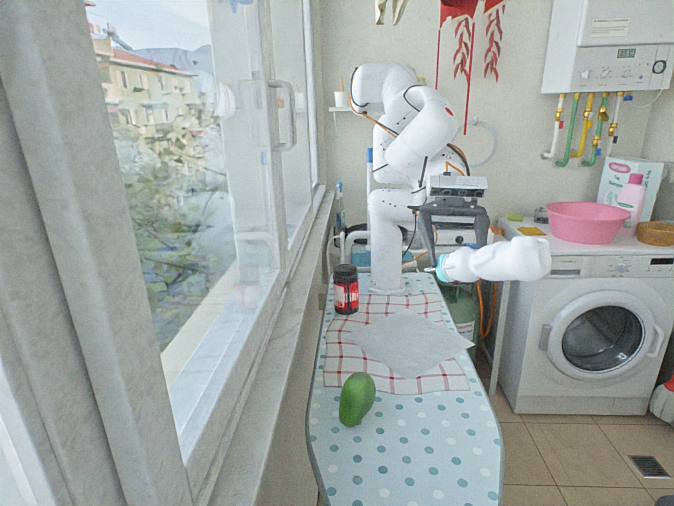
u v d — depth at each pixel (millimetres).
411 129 704
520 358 1825
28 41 209
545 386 1836
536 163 2050
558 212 1859
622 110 1941
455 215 652
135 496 324
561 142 2008
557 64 1761
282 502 858
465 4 984
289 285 976
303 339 1203
